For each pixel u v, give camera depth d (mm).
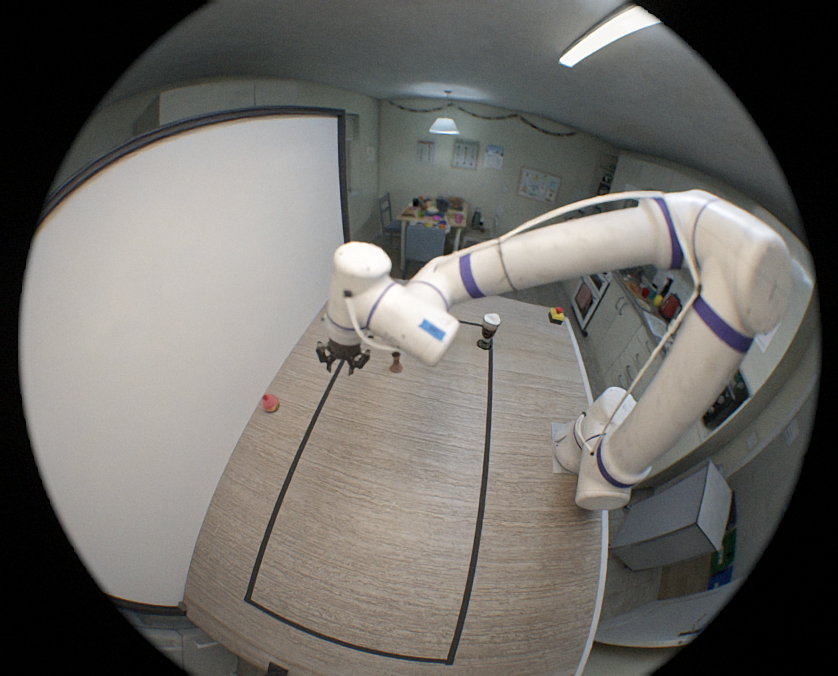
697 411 206
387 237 4048
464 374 981
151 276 314
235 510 527
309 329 1104
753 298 81
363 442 761
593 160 2386
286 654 211
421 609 406
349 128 2245
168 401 403
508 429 819
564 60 468
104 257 168
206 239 454
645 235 250
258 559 437
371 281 397
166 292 370
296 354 995
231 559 406
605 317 2065
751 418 436
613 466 392
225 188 451
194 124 232
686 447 786
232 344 646
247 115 364
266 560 442
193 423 492
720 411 610
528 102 1649
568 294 3155
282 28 275
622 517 1179
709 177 697
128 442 255
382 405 863
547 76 812
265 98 707
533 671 185
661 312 1483
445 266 484
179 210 336
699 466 723
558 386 957
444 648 306
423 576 481
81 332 136
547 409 878
